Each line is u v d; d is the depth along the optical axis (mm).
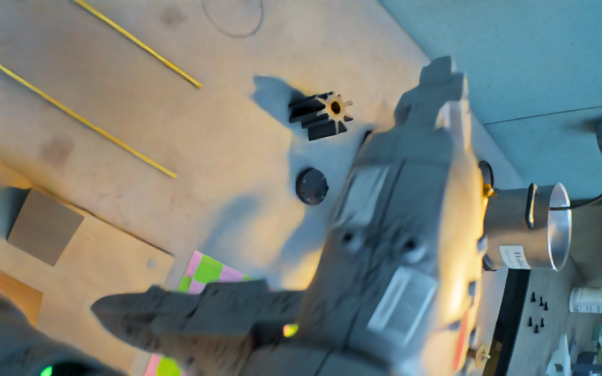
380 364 89
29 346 98
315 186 528
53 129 350
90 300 349
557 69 620
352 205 113
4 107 318
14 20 319
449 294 97
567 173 869
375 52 635
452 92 154
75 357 104
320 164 550
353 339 92
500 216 686
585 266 1234
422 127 135
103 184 379
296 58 535
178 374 411
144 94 408
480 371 810
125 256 374
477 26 620
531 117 761
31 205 291
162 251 413
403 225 102
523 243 649
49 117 347
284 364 85
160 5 420
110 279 363
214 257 449
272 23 513
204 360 131
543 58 614
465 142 155
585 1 465
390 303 94
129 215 394
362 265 101
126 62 396
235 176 471
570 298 1193
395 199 108
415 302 93
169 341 129
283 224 508
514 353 884
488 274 830
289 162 519
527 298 929
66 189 356
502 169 894
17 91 327
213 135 456
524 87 697
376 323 92
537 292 977
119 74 392
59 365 111
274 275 496
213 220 451
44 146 344
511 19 575
